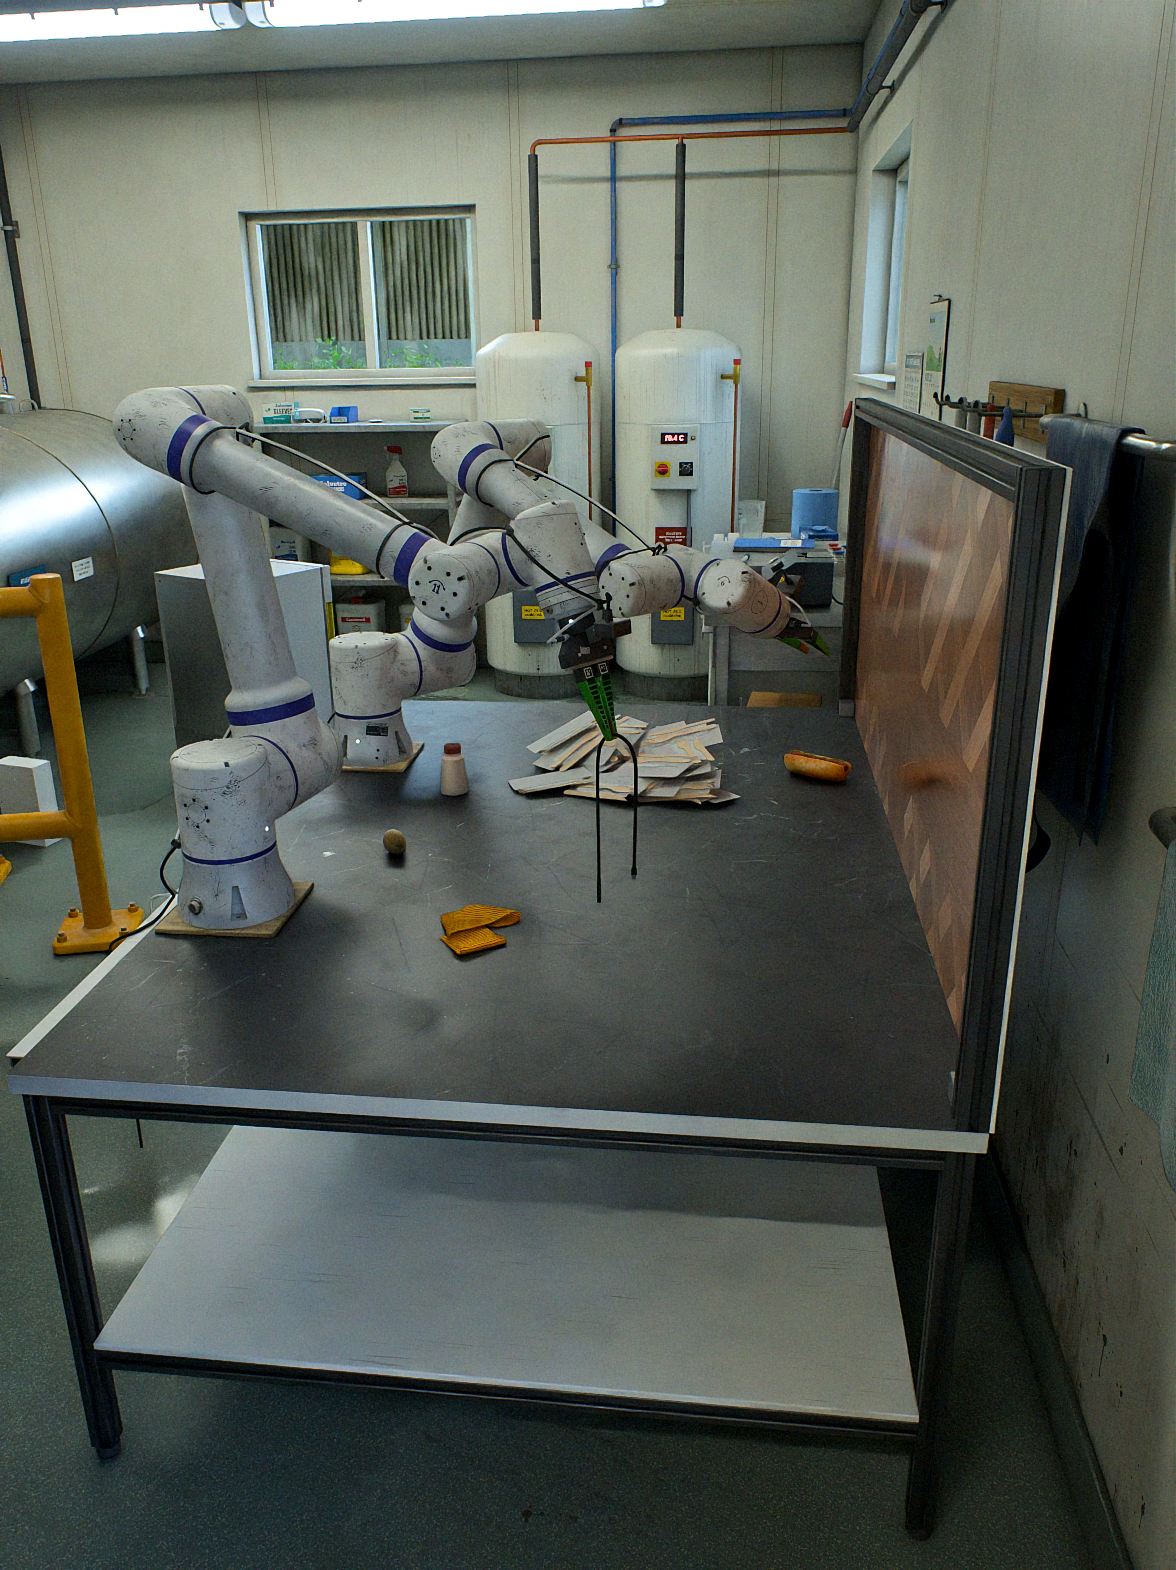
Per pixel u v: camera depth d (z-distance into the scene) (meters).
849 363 5.759
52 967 3.454
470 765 2.879
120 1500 1.837
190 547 6.120
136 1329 1.853
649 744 2.852
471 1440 1.927
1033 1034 2.145
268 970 1.935
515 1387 1.753
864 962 1.926
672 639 5.764
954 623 1.823
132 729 5.659
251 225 6.144
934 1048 1.687
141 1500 1.836
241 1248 2.017
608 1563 1.728
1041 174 2.241
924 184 3.620
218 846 2.027
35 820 3.464
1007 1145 2.313
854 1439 1.916
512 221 5.896
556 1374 1.757
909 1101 1.570
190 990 1.879
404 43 5.332
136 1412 1.990
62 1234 1.774
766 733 3.077
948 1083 1.607
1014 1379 2.022
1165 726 1.546
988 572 1.593
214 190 6.016
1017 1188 2.229
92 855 3.521
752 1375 1.749
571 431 5.611
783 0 4.778
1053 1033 2.019
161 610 4.668
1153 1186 1.547
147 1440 1.938
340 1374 1.786
